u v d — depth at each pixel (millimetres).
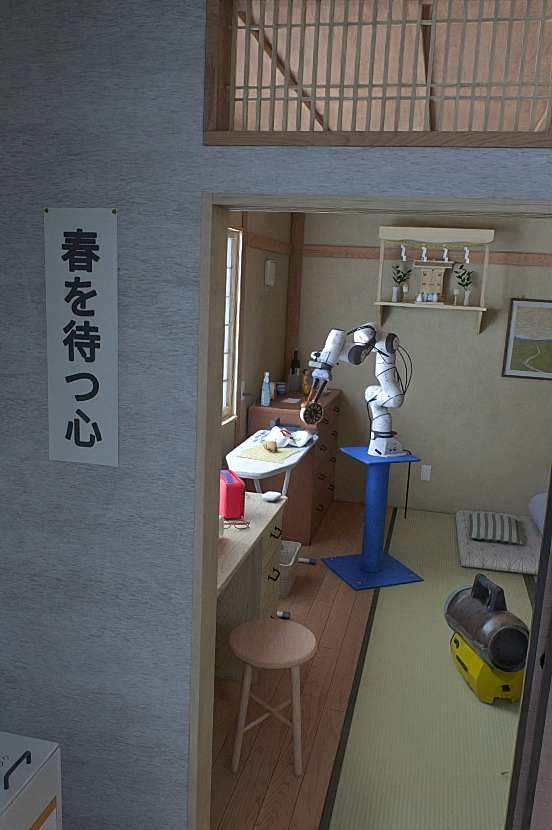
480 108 2817
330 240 5071
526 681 1669
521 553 4289
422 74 2318
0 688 1931
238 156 1516
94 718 1877
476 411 5057
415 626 3456
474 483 5155
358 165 1463
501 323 4907
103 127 1573
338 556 4270
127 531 1748
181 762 1839
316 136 1464
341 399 5268
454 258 4882
